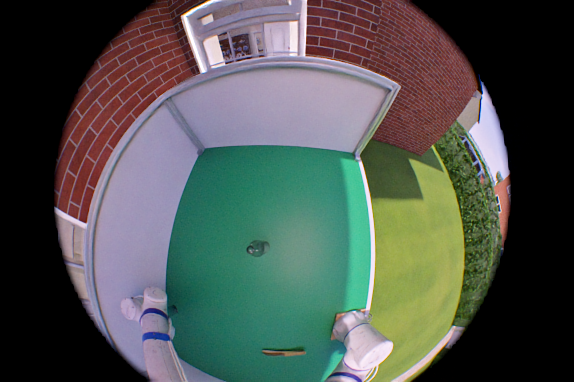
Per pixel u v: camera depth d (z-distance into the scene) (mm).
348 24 205
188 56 388
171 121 491
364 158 1834
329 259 517
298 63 299
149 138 371
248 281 487
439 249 962
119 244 202
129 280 191
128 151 259
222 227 601
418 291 780
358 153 718
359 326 256
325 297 437
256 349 304
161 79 322
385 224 1356
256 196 668
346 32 266
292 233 580
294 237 572
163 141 475
